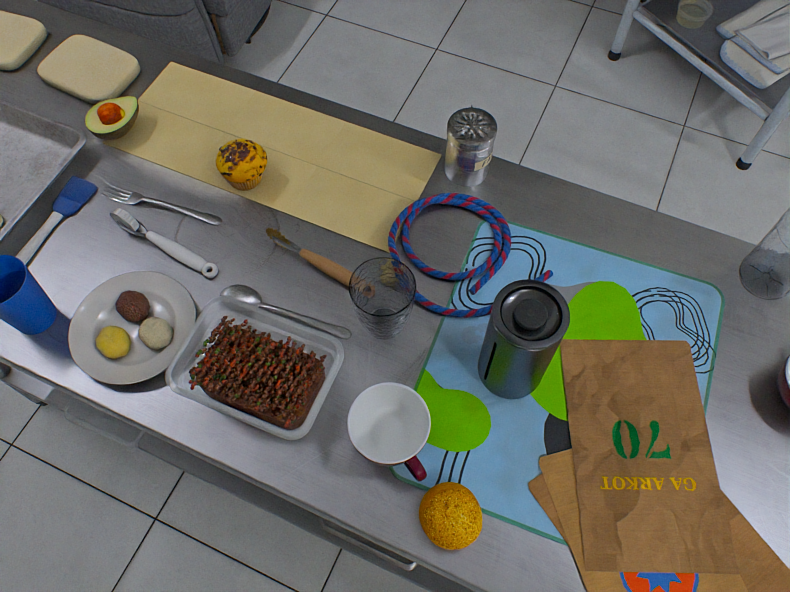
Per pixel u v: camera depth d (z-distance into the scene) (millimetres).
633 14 2193
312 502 802
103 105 1031
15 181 1032
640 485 802
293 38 2446
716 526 780
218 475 1473
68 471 1700
